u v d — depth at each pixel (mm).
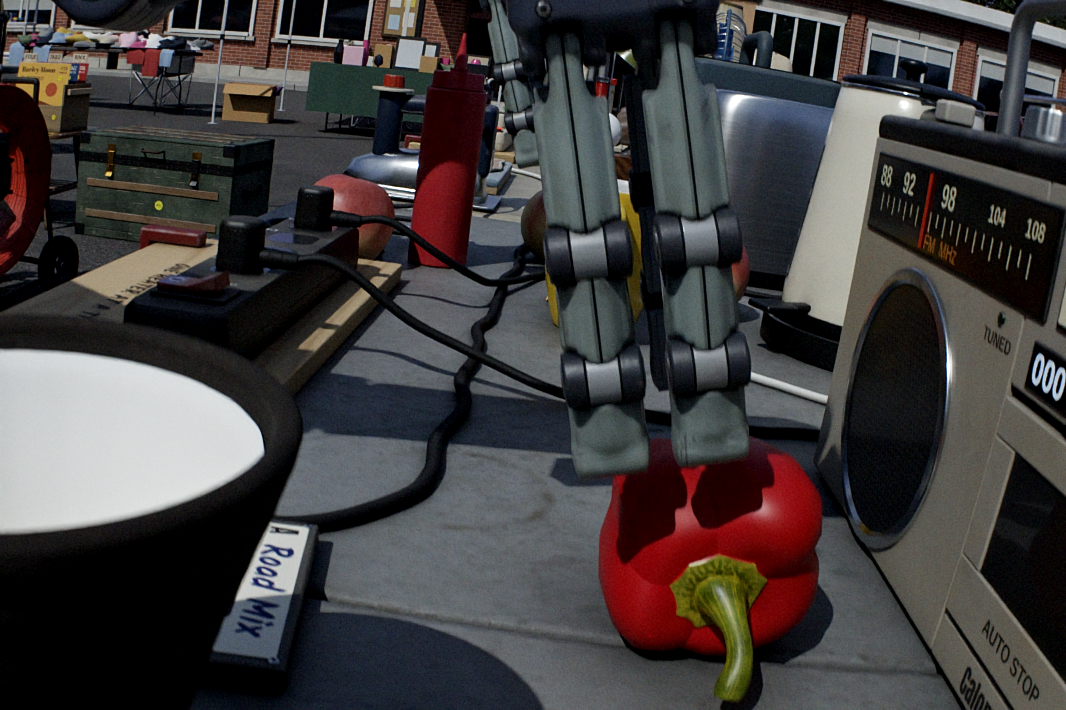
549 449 514
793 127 983
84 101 4420
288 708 278
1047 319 299
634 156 323
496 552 398
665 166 256
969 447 346
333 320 632
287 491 421
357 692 293
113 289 631
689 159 252
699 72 1279
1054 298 295
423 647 323
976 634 311
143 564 135
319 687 292
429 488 441
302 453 463
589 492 469
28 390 213
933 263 401
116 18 704
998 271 336
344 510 397
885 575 407
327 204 719
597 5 237
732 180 997
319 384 559
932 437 379
